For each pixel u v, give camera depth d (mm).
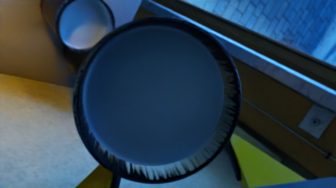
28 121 343
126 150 140
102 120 135
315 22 3090
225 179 480
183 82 140
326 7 3068
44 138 327
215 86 145
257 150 131
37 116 363
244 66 647
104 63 130
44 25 420
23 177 257
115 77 133
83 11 360
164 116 141
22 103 374
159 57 136
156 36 134
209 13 765
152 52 134
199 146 148
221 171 503
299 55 585
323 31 3344
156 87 138
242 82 643
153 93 138
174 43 136
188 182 405
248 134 600
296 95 555
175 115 142
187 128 145
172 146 145
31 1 393
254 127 603
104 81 132
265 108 594
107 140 137
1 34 391
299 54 584
